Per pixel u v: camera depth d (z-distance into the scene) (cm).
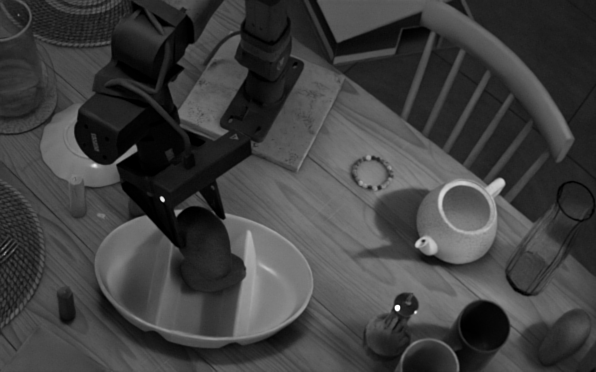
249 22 124.9
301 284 119.9
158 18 96.9
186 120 141.2
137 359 117.7
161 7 96.0
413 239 127.0
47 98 146.1
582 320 107.2
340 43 241.3
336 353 116.4
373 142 138.5
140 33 95.2
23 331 121.0
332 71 146.3
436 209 120.9
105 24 156.3
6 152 140.4
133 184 105.6
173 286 122.0
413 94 164.8
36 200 134.5
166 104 101.8
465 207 128.3
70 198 129.4
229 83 145.5
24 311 122.9
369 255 125.8
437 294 120.9
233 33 142.2
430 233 121.6
